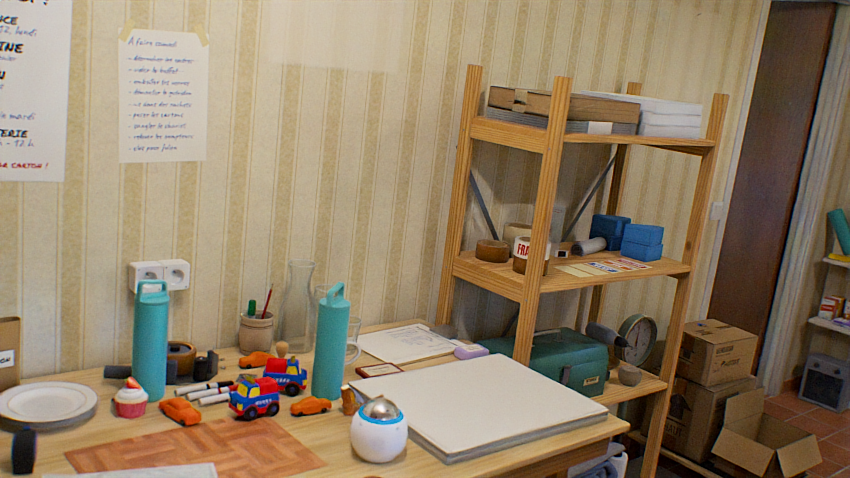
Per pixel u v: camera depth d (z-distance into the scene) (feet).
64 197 5.899
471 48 7.999
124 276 6.331
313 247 7.392
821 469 11.813
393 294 8.146
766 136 14.078
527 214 9.121
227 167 6.657
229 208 6.760
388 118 7.568
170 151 6.313
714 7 10.409
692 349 10.571
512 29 8.283
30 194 5.747
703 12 10.285
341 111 7.222
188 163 6.435
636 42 9.590
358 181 7.529
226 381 6.176
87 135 5.894
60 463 4.921
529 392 6.559
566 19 8.745
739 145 11.547
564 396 6.563
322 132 7.151
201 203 6.590
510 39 8.299
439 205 8.243
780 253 14.065
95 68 5.815
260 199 6.924
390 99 7.529
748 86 11.317
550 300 9.762
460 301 8.782
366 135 7.458
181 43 6.159
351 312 7.861
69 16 5.618
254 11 6.472
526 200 9.053
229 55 6.430
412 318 8.393
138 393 5.564
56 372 6.179
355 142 7.400
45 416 5.333
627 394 8.846
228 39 6.392
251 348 6.822
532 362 7.947
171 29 6.090
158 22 6.016
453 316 8.771
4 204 5.656
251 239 6.964
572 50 8.925
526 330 7.468
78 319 6.185
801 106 13.556
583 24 8.934
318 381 6.155
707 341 10.406
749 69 11.274
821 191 13.568
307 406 5.897
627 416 11.511
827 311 14.088
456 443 5.556
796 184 13.808
